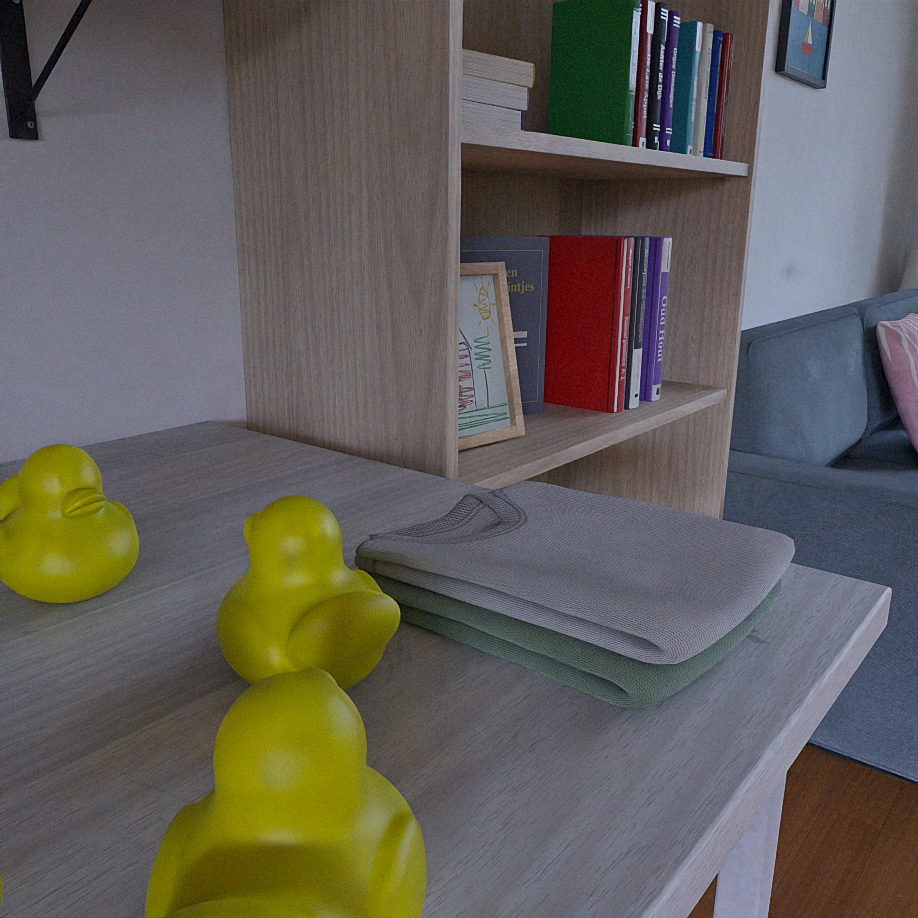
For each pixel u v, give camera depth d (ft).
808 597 1.698
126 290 2.778
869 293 10.297
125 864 0.981
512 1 4.002
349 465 2.560
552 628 1.384
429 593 1.538
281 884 0.732
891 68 9.329
